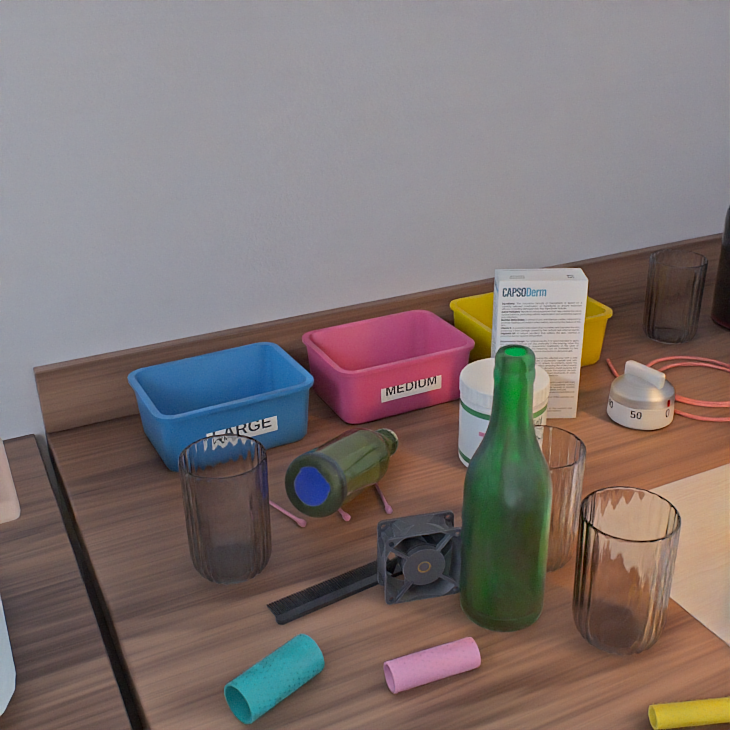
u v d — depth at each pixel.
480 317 1.083
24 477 0.855
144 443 0.905
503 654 0.635
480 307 1.079
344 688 0.609
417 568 0.675
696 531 0.759
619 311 1.199
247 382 0.965
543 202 1.116
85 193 0.868
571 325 0.896
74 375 0.912
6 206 0.840
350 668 0.625
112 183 0.875
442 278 1.091
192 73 0.870
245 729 0.578
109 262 0.903
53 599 0.697
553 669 0.622
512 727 0.577
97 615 0.808
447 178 1.041
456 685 0.610
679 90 1.145
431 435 0.912
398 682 0.594
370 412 0.928
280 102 0.920
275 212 0.962
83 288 0.901
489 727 0.577
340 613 0.676
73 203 0.866
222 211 0.936
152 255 0.920
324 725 0.581
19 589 0.708
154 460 0.875
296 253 0.991
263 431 0.873
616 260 1.181
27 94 0.813
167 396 0.926
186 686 0.612
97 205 0.877
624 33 1.076
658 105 1.139
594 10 1.045
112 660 0.759
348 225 1.007
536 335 0.900
